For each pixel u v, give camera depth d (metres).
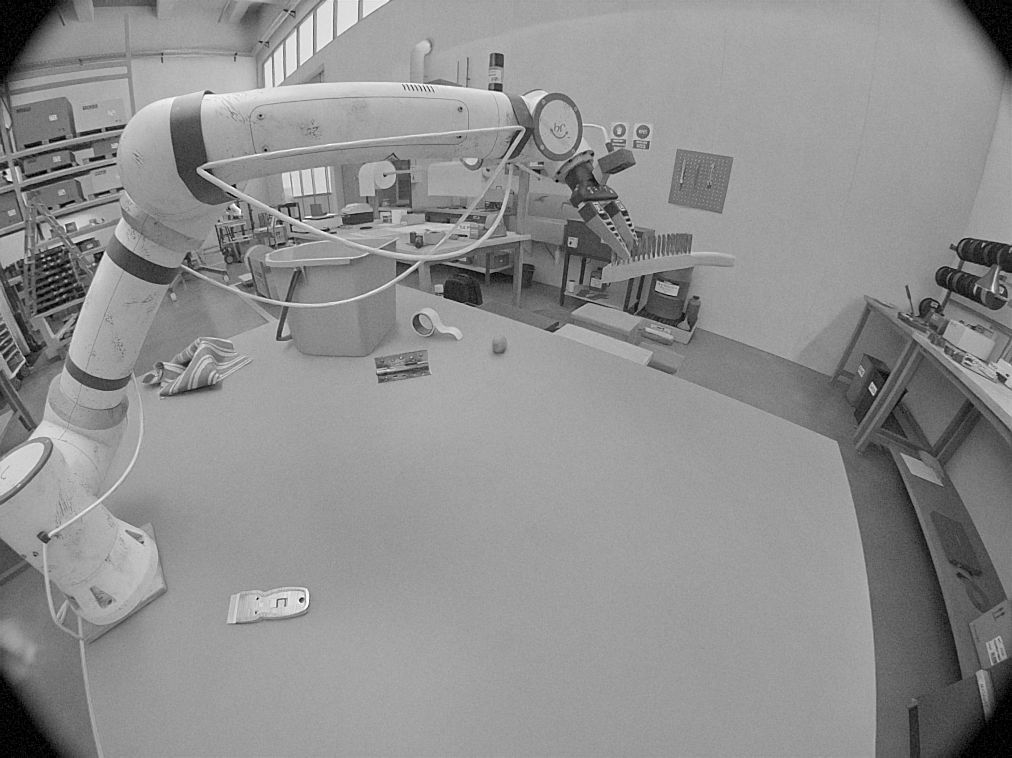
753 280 2.719
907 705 0.437
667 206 2.942
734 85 2.033
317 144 0.214
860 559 0.338
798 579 0.335
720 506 0.457
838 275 2.179
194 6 4.173
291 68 5.792
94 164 3.357
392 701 0.236
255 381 0.686
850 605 0.283
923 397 1.622
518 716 0.235
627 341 1.705
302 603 0.303
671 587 0.351
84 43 2.575
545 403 0.679
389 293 0.904
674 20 1.998
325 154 0.227
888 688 0.517
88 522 0.199
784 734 0.182
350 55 4.415
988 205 0.966
